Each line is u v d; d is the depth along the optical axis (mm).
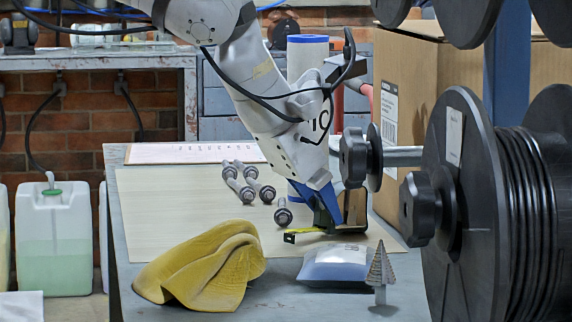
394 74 1857
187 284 1480
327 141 2061
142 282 1542
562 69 1692
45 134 5150
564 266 1074
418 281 1595
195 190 2164
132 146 2605
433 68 1677
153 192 2148
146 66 4693
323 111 2042
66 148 5170
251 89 1673
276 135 1714
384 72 1911
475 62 1670
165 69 5180
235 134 4777
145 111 5193
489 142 1043
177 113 5213
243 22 1644
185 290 1475
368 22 5269
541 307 1091
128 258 1714
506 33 1378
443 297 1169
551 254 1066
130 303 1503
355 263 1560
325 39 2030
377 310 1471
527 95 1391
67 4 5043
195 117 4746
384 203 1933
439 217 1119
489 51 1394
